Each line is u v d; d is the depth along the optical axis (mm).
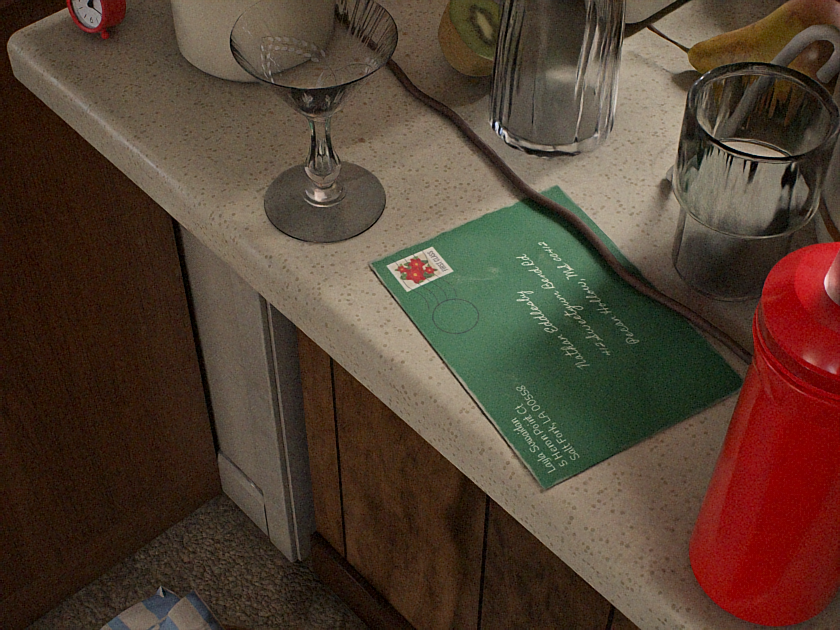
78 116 892
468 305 756
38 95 932
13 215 1244
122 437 1553
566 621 1230
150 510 1677
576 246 788
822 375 492
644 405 710
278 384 1437
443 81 893
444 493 1290
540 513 679
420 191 822
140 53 914
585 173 833
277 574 1686
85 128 894
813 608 615
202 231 829
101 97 882
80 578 1655
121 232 1358
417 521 1377
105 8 901
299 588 1673
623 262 780
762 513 567
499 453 693
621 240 794
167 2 953
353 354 752
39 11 1134
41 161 1231
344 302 761
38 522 1533
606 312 753
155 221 1384
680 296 764
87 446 1517
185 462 1671
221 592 1669
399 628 1553
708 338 743
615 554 653
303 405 1493
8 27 1121
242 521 1739
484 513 1244
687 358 731
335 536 1593
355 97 882
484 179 829
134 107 875
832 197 725
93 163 1277
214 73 888
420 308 756
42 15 1139
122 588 1672
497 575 1294
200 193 822
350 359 759
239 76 884
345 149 848
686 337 742
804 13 839
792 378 504
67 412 1459
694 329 746
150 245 1399
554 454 689
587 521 664
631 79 895
